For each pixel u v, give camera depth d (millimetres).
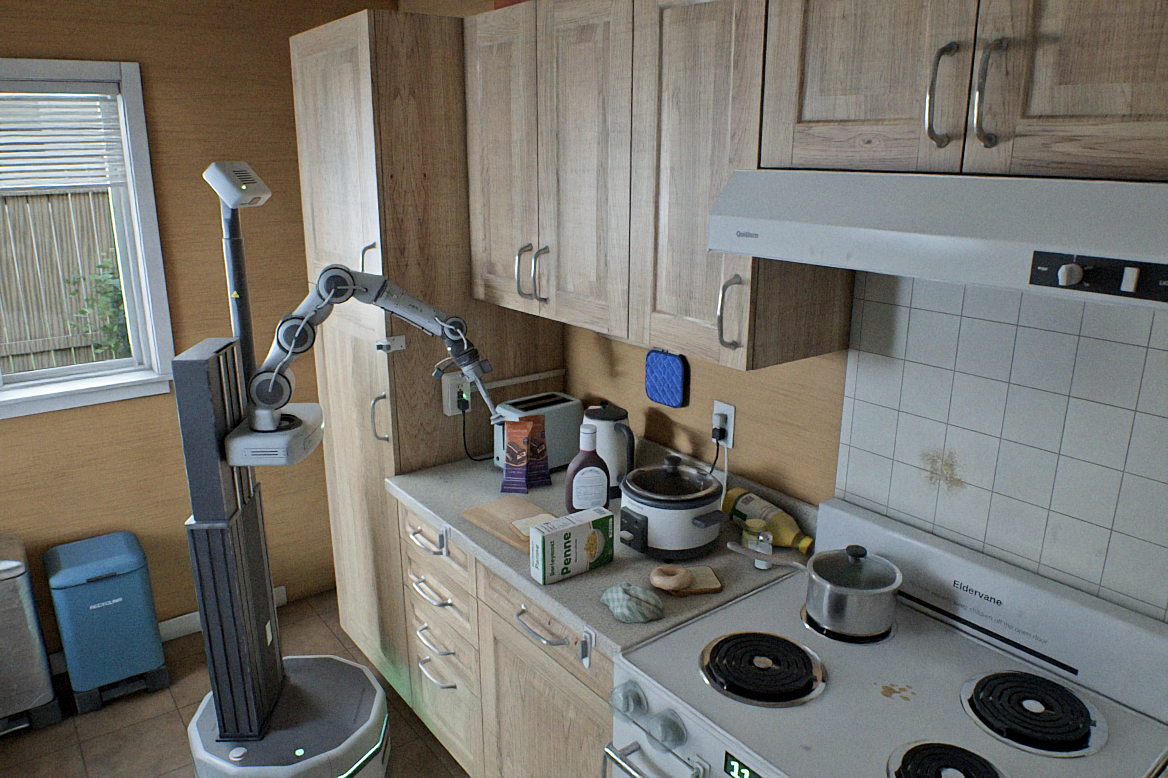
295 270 3108
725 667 1443
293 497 3306
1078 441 1394
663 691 1398
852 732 1292
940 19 1145
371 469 2490
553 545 1728
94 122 2610
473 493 2219
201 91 2767
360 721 2299
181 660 2983
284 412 2219
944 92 1160
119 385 2790
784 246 1281
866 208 1177
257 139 2916
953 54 1138
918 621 1604
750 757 1243
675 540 1811
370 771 2299
